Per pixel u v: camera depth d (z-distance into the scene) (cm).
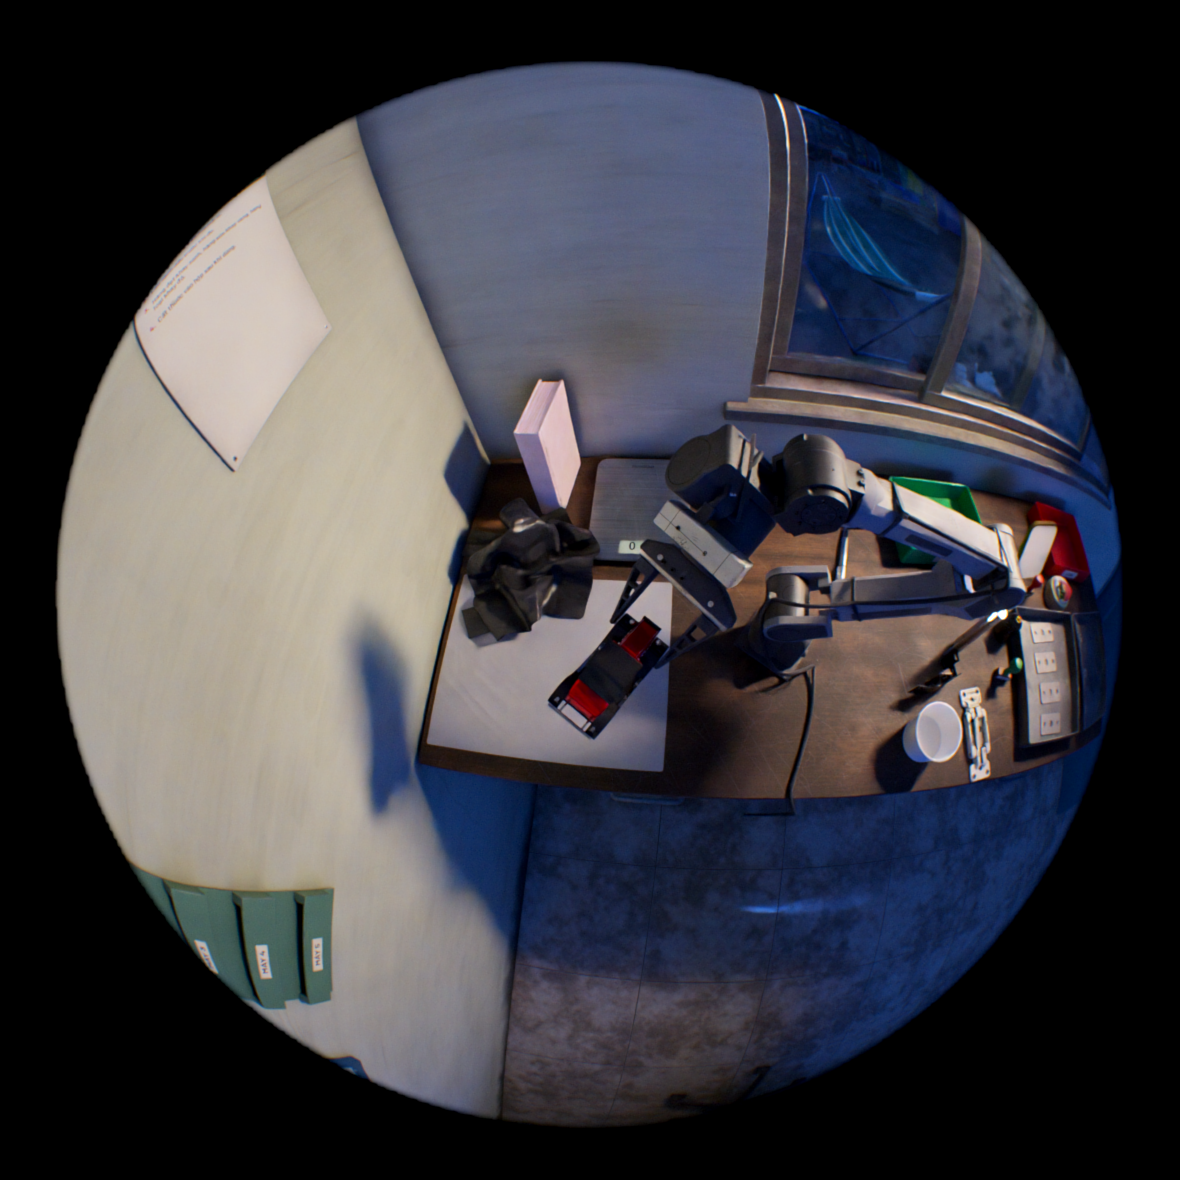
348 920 46.0
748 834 128.6
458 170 39.5
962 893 100.4
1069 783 93.5
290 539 41.4
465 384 75.4
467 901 85.6
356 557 53.2
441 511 75.1
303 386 39.9
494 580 79.5
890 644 65.8
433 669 74.8
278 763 39.0
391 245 48.3
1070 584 62.4
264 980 24.4
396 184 40.2
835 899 113.5
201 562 30.0
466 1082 64.7
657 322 61.0
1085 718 48.5
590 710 43.0
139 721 22.1
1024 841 99.2
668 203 43.3
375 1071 33.7
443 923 73.4
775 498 38.4
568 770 64.5
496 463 92.2
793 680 65.9
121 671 20.7
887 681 63.3
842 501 33.9
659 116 30.9
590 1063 95.7
